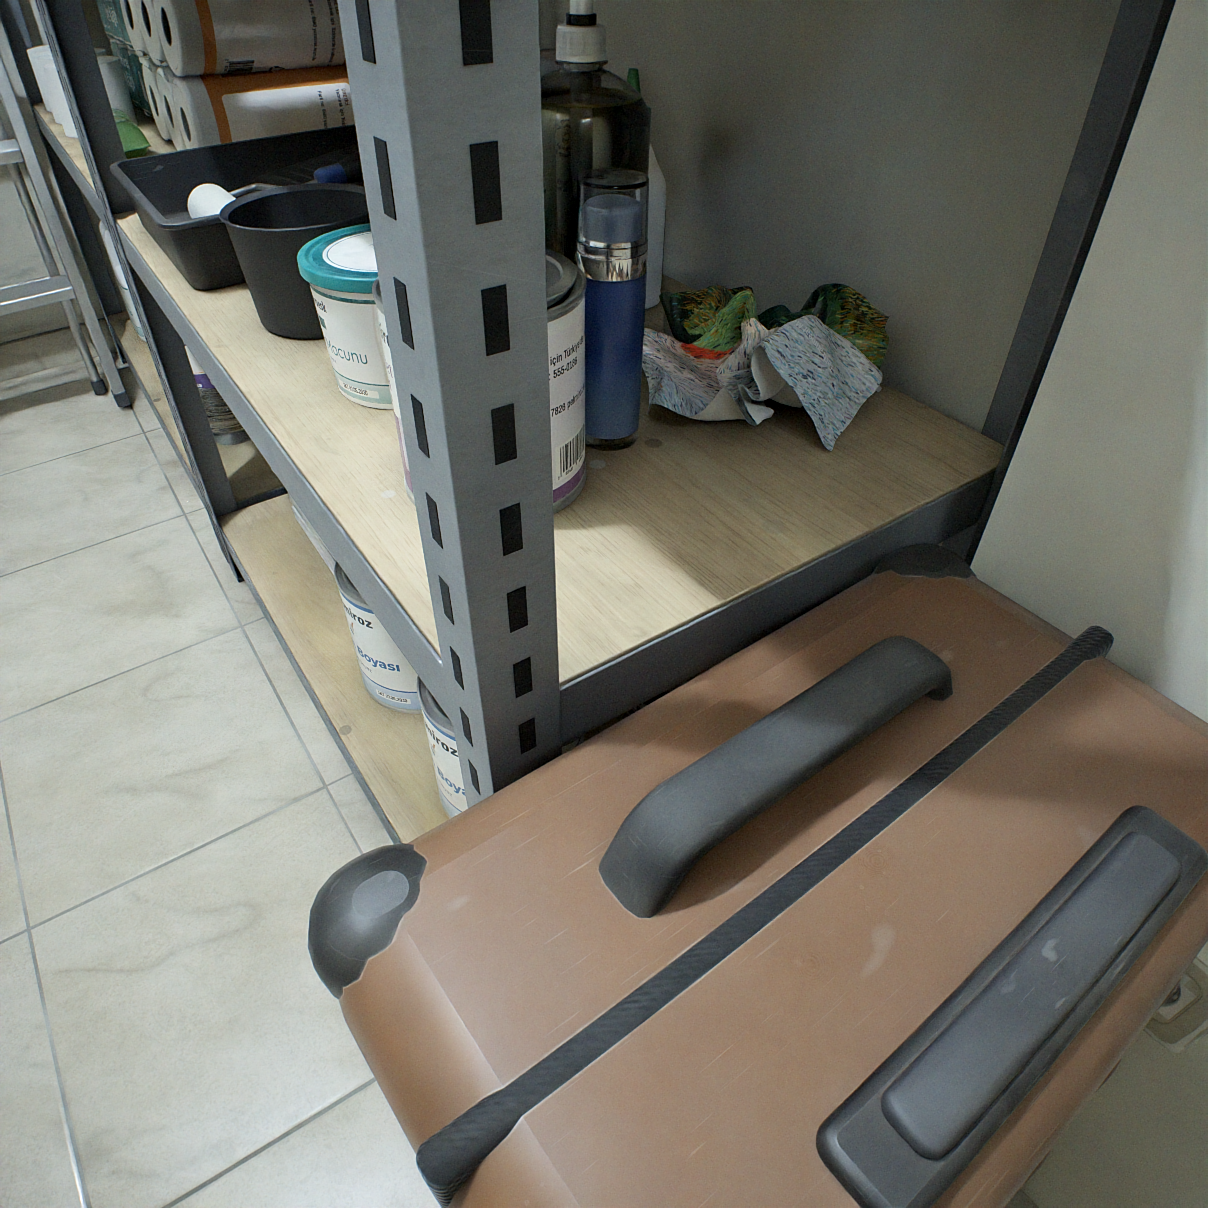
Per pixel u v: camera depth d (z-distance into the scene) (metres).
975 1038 0.234
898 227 0.551
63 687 1.048
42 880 0.842
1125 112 0.365
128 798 0.923
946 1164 0.214
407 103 0.189
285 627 0.998
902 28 0.490
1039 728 0.340
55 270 1.507
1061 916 0.263
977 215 0.501
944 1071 0.227
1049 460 0.400
